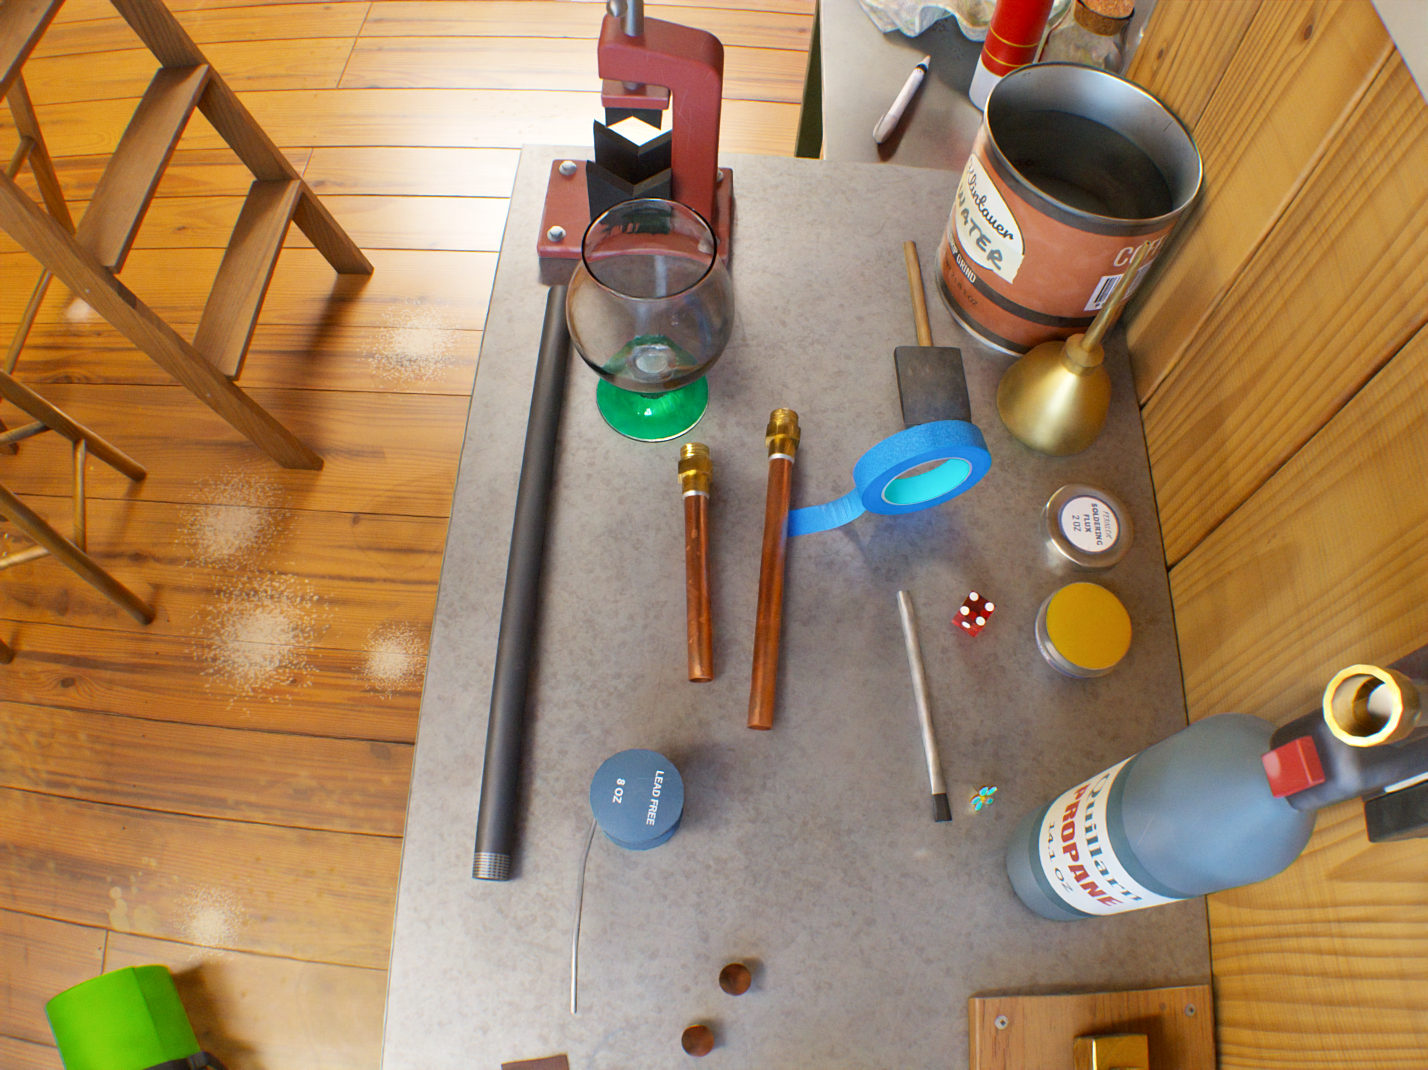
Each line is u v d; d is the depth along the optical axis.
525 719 0.607
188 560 1.529
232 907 1.306
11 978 1.215
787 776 0.604
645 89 0.660
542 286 0.750
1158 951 0.569
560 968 0.545
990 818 0.600
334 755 1.417
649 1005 0.540
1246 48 0.573
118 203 1.201
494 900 0.559
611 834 0.543
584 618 0.638
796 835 0.588
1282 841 0.358
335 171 1.909
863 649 0.643
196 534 1.550
